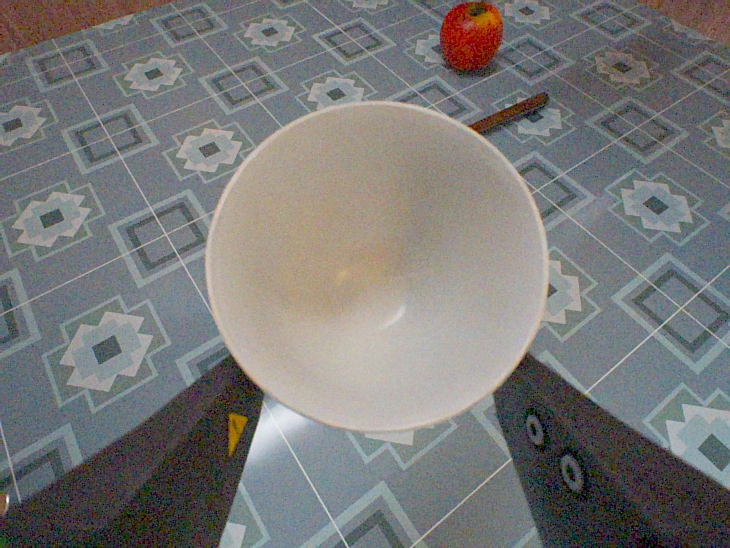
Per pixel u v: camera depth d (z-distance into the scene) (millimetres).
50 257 344
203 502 76
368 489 257
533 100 428
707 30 512
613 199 379
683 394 289
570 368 298
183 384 290
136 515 58
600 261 345
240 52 493
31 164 398
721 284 334
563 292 329
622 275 338
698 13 511
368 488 258
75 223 362
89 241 352
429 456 267
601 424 69
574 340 309
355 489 257
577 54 495
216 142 415
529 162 403
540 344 307
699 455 269
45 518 54
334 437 273
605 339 309
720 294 329
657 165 402
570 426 68
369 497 255
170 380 292
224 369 88
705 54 496
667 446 271
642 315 319
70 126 425
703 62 488
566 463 69
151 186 384
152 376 293
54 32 502
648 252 349
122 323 314
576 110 443
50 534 51
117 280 333
